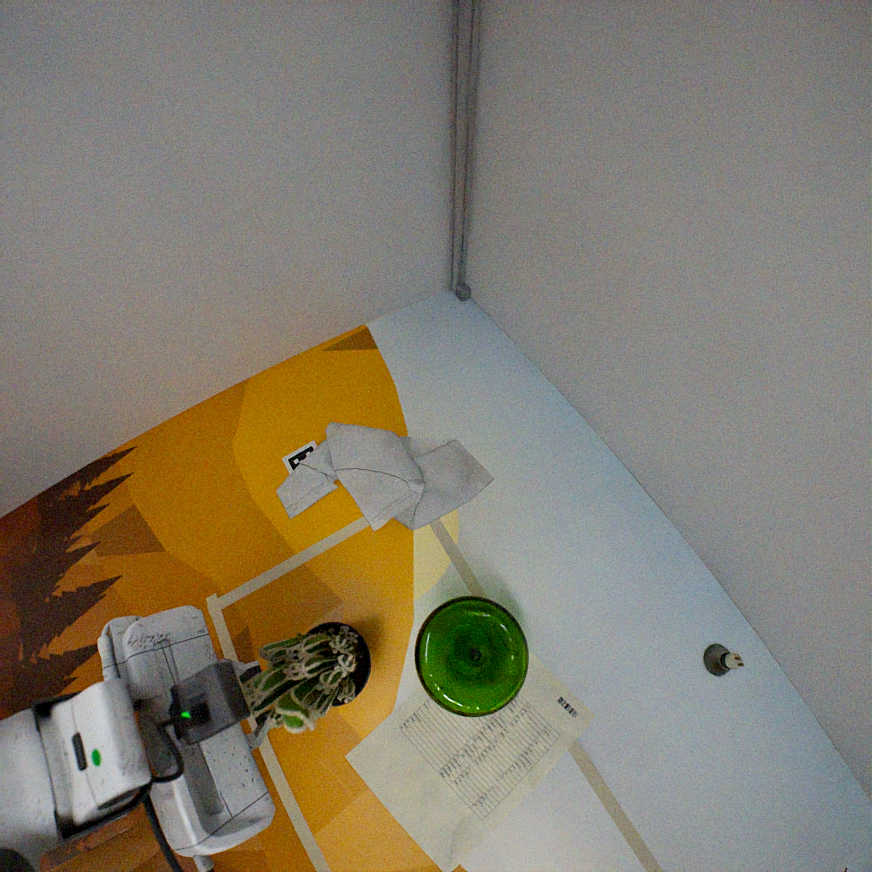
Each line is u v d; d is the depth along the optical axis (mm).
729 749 408
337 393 712
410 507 594
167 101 325
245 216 489
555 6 300
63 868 223
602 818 384
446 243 735
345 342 776
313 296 671
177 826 181
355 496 606
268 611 526
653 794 392
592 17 279
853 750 355
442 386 713
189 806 186
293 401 707
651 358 464
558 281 554
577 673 476
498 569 550
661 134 301
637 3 238
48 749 143
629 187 366
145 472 642
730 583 498
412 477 589
